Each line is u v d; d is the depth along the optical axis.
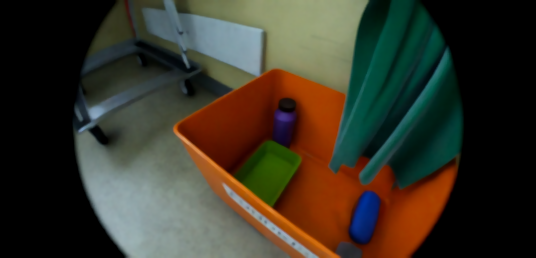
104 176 0.476
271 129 0.642
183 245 0.373
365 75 0.331
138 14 0.931
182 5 0.641
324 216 0.445
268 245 0.390
